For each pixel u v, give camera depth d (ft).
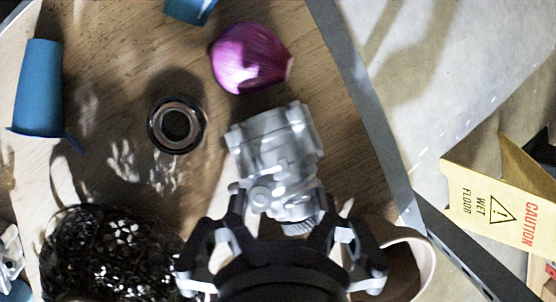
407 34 3.234
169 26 1.000
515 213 2.719
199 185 1.163
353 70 1.113
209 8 0.903
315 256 0.607
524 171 3.116
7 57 0.918
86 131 1.053
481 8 3.239
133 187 1.133
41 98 0.840
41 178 1.071
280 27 1.049
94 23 0.954
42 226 1.124
